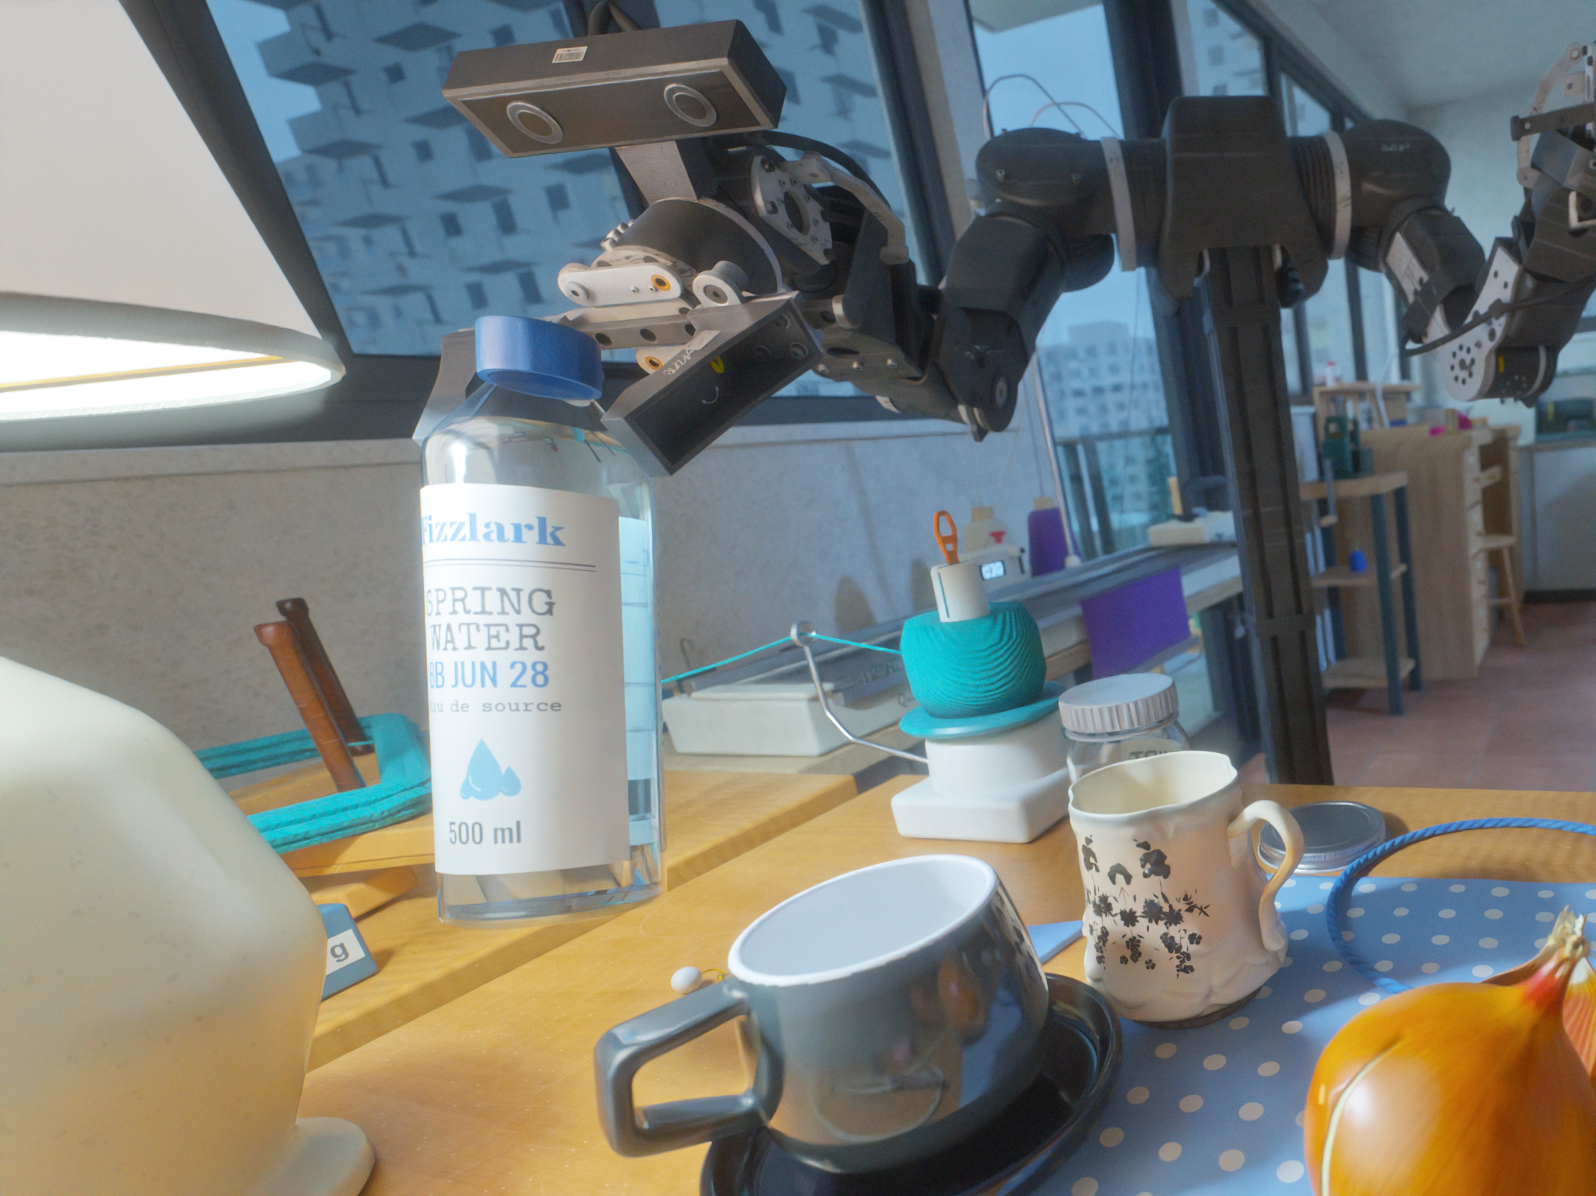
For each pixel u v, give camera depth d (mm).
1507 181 4576
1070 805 341
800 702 781
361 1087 379
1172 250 766
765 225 437
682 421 356
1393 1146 206
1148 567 1362
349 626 888
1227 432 862
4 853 234
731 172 429
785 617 1332
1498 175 4578
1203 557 1471
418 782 534
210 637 802
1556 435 4565
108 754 258
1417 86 4274
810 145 456
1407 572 3280
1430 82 4240
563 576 316
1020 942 300
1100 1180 290
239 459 803
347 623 886
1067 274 761
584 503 321
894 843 572
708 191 416
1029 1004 296
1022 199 721
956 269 693
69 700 261
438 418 337
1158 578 1295
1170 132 744
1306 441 3316
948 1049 269
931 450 1600
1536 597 4748
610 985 438
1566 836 490
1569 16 3672
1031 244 706
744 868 557
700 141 422
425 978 465
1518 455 4152
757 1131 310
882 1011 259
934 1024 266
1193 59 2497
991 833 549
